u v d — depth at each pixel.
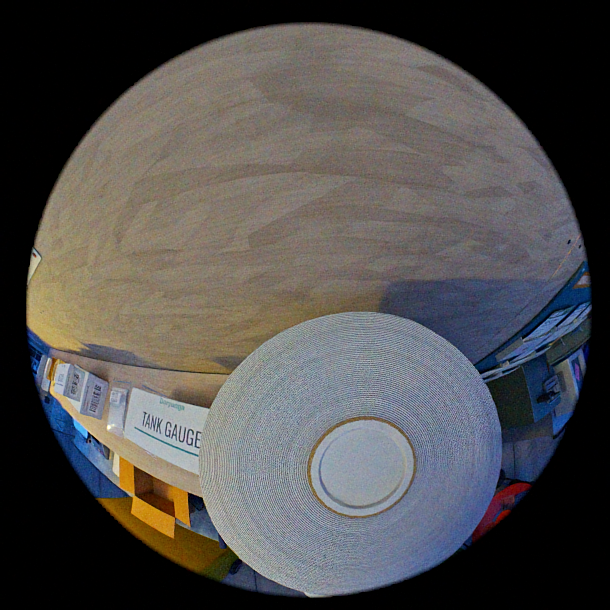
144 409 0.208
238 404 0.107
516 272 0.124
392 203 0.091
